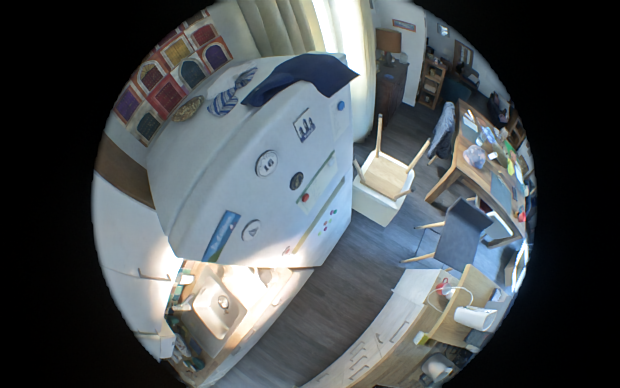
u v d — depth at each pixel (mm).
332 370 953
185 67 341
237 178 249
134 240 264
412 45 1165
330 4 588
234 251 331
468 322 290
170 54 222
